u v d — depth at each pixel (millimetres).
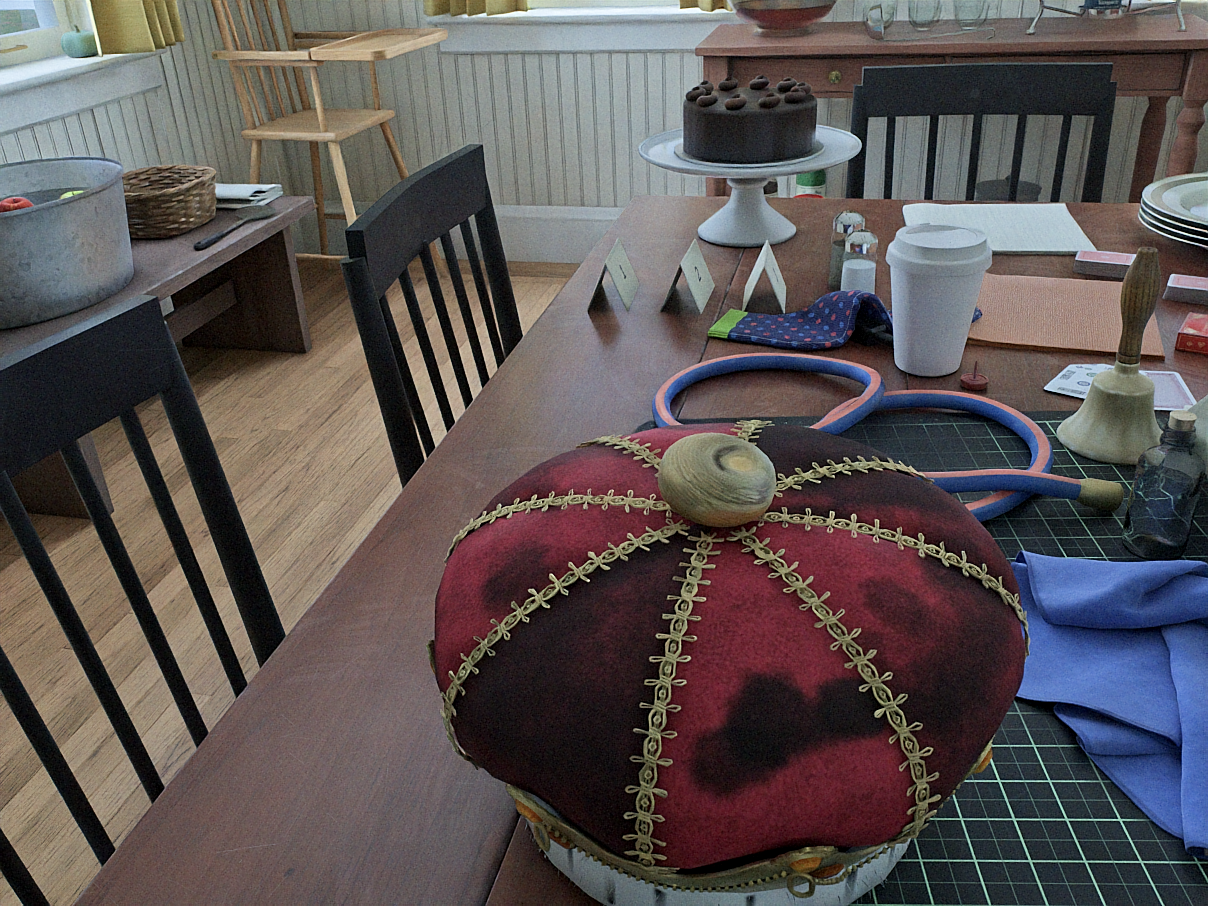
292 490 2395
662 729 411
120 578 872
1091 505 771
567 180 3604
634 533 486
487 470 879
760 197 1387
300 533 2233
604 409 971
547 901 507
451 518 815
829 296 1109
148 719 1749
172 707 1773
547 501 516
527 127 3554
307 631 698
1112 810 537
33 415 790
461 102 3565
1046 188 3267
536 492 536
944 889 500
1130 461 835
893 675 423
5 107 2558
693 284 1171
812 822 402
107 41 2790
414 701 634
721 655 423
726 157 1303
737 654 422
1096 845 519
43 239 2128
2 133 2559
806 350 1070
